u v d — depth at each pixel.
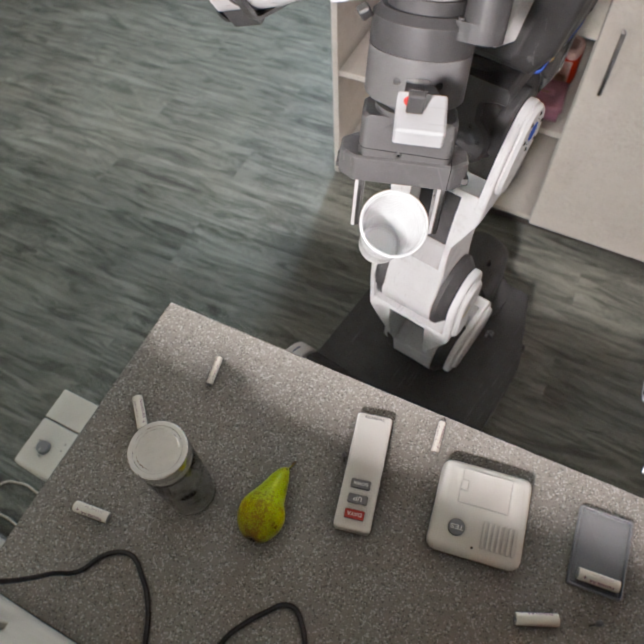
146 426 0.640
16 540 0.741
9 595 0.707
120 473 0.783
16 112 2.390
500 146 0.847
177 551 0.730
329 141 2.228
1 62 2.575
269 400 0.831
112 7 2.760
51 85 2.471
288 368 0.855
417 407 0.818
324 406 0.823
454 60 0.469
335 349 1.581
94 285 1.924
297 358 0.863
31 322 1.859
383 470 0.774
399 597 0.694
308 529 0.739
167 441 0.630
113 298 1.895
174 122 2.315
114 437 0.809
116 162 2.213
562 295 1.844
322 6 2.693
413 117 0.419
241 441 0.801
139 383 0.851
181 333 0.891
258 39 2.577
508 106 0.819
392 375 1.536
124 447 0.802
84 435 0.812
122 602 0.700
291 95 2.373
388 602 0.692
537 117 0.837
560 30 0.655
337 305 1.853
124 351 1.794
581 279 1.872
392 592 0.697
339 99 1.881
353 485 0.739
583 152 1.603
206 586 0.707
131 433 0.812
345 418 0.813
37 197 2.137
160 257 1.973
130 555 0.723
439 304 1.074
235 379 0.849
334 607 0.691
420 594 0.695
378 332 1.603
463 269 1.071
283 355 0.866
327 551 0.724
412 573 0.708
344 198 2.079
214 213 2.064
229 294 1.887
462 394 1.502
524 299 1.641
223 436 0.806
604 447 1.589
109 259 1.977
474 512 0.711
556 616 0.664
